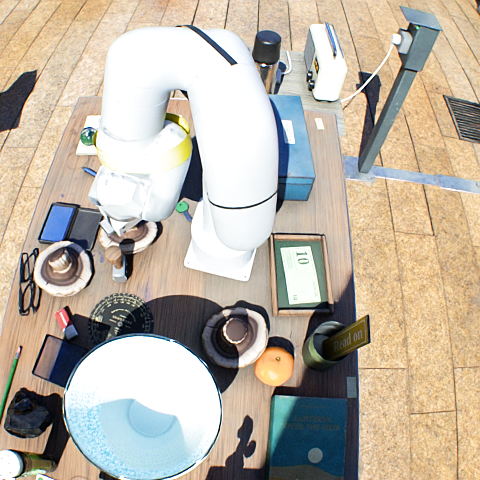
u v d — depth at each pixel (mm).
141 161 481
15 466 454
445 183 1924
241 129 361
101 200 563
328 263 810
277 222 866
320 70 1118
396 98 1466
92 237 818
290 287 788
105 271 788
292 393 700
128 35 378
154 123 452
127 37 377
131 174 510
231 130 361
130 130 445
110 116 435
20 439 617
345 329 665
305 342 728
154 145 479
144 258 807
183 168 513
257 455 644
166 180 510
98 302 756
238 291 787
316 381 713
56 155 919
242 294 785
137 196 557
